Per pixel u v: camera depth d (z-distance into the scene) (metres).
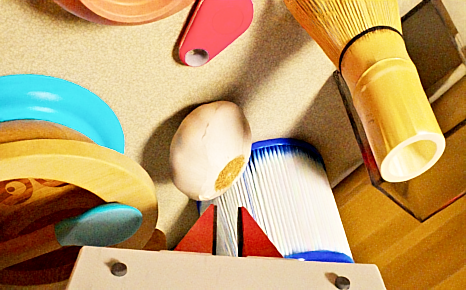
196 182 0.330
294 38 0.329
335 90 0.373
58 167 0.274
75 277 0.198
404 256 0.401
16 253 0.304
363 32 0.249
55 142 0.271
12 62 0.290
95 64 0.306
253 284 0.205
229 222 0.378
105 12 0.215
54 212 0.361
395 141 0.225
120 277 0.201
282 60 0.340
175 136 0.335
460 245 0.371
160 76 0.325
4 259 0.305
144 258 0.213
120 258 0.211
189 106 0.350
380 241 0.420
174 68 0.323
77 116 0.319
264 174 0.382
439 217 0.387
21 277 0.354
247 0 0.287
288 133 0.396
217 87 0.344
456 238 0.374
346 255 0.370
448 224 0.381
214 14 0.286
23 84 0.300
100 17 0.230
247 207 0.374
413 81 0.237
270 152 0.390
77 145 0.276
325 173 0.419
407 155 0.248
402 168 0.245
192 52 0.318
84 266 0.205
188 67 0.325
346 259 0.367
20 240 0.307
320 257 0.353
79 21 0.282
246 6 0.288
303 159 0.396
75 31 0.286
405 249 0.402
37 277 0.358
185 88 0.338
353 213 0.444
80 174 0.282
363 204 0.439
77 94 0.317
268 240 0.262
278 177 0.382
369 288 0.209
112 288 0.195
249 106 0.364
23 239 0.307
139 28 0.295
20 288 0.353
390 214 0.418
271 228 0.362
